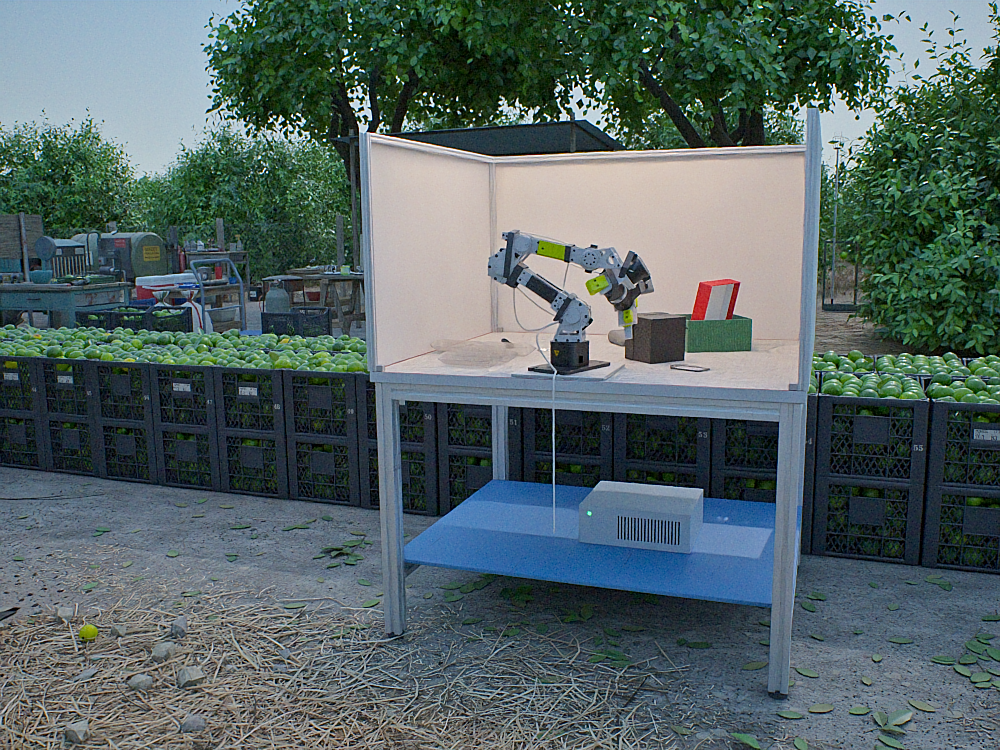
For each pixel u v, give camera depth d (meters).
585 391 2.253
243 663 2.450
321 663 2.443
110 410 4.417
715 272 3.048
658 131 15.782
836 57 10.069
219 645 2.539
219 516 3.728
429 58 11.697
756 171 2.950
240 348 4.577
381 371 2.447
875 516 3.093
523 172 3.226
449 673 2.382
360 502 3.822
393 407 2.476
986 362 3.753
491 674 2.371
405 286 2.646
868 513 3.100
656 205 3.081
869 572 3.020
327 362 3.975
